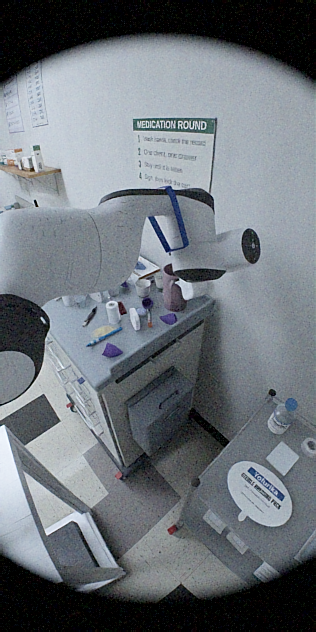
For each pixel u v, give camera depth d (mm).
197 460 1504
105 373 754
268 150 625
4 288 230
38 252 238
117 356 805
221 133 699
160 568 1074
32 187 2167
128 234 316
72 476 1425
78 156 1348
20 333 219
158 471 1457
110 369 732
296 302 773
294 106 520
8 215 232
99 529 1214
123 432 1062
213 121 690
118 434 1038
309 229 644
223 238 490
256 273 840
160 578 1036
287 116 546
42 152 1685
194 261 457
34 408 1771
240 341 1046
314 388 857
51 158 1617
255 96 574
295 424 790
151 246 1219
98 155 1205
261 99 568
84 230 268
